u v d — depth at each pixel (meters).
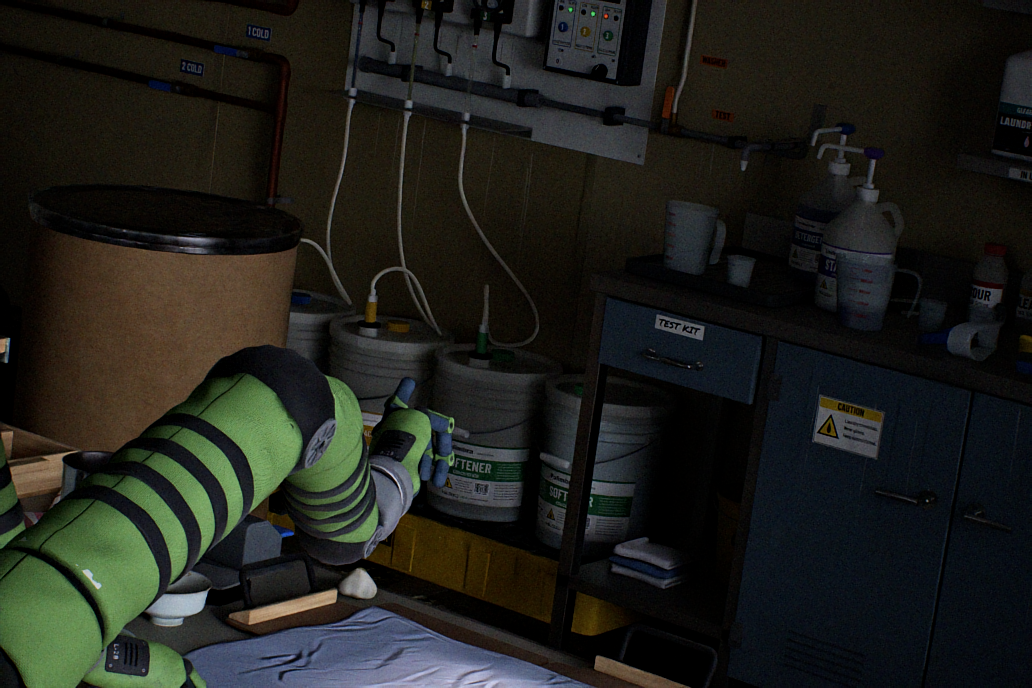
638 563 5.833
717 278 5.700
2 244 7.629
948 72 5.822
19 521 2.155
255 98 7.010
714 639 6.157
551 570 6.090
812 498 5.409
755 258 6.019
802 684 5.466
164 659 2.293
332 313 6.650
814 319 5.463
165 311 5.377
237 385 1.982
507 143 6.542
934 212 5.875
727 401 6.191
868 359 5.297
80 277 5.393
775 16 6.064
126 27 7.169
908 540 5.288
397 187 6.758
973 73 5.787
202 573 3.261
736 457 6.240
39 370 5.493
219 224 5.533
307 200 6.939
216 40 7.071
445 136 6.652
